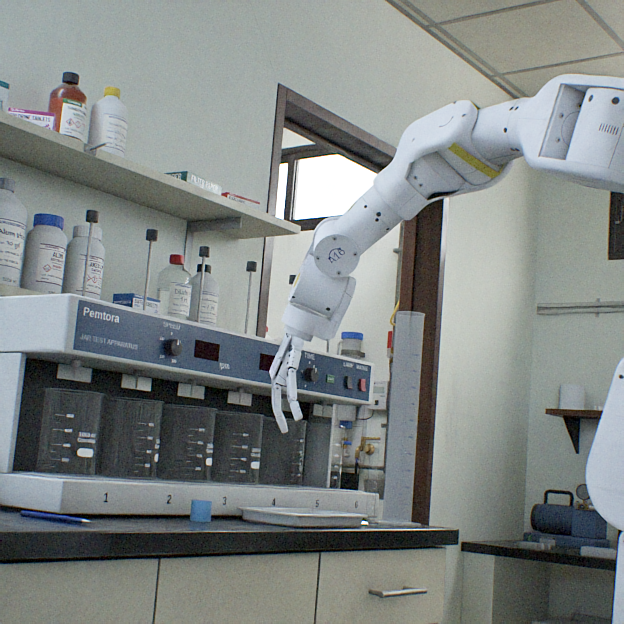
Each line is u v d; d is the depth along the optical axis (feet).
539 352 13.908
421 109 11.704
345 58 10.483
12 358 5.733
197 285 8.095
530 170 14.061
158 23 8.317
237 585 5.501
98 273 7.108
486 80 13.046
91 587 4.684
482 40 11.959
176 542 5.044
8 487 5.572
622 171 4.460
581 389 13.079
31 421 6.020
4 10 7.105
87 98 7.693
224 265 8.902
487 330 12.909
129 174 7.228
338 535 6.158
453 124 5.128
